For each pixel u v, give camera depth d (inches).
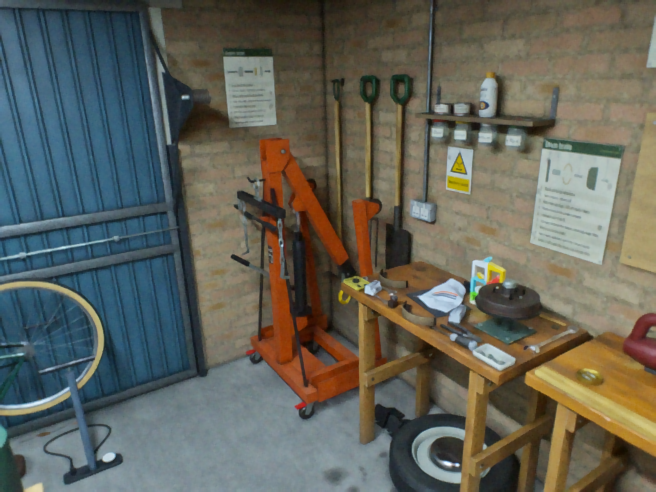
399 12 92.35
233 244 117.58
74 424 104.43
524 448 79.81
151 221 105.05
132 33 92.91
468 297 81.32
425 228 98.61
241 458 93.78
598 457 75.43
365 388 91.95
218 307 120.05
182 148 104.88
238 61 105.92
